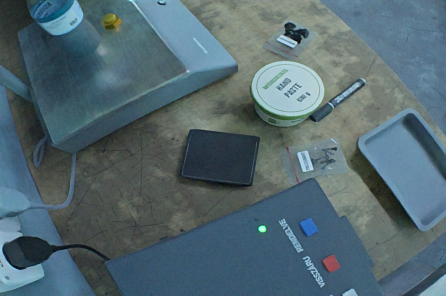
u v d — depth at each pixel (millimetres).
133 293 279
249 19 583
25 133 527
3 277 223
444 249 1223
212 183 494
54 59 451
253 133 516
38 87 437
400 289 458
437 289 402
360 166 496
